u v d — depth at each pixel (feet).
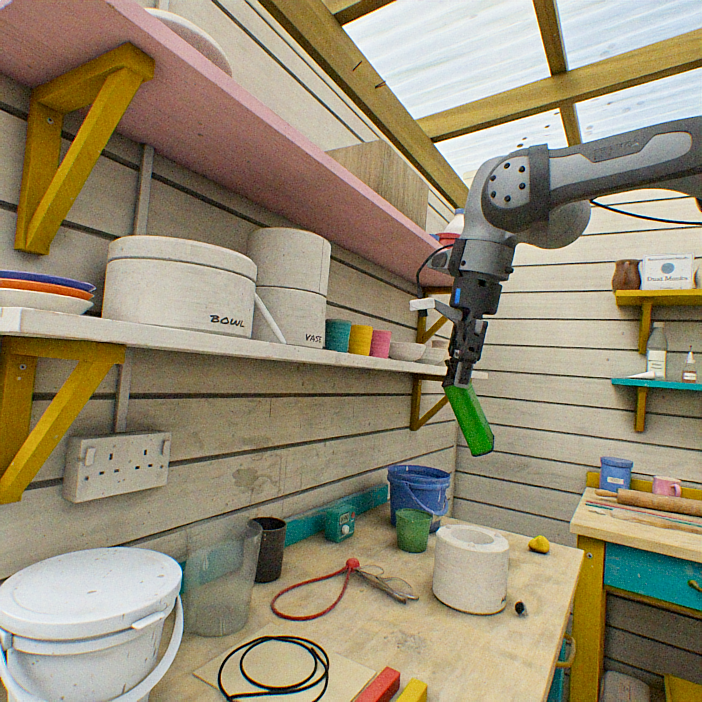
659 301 5.630
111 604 1.593
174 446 2.670
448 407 6.699
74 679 1.513
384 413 4.949
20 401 1.921
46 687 1.500
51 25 1.565
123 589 1.699
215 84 1.820
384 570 3.229
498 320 6.931
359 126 4.237
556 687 3.740
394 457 5.215
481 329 2.182
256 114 2.016
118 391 2.342
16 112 1.934
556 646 2.468
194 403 2.778
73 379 1.649
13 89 1.911
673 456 5.707
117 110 1.725
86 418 2.229
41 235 1.907
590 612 4.364
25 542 2.029
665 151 1.570
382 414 4.910
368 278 4.514
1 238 1.899
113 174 2.287
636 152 1.615
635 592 4.198
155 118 2.119
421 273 4.856
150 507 2.554
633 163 1.621
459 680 2.120
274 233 2.606
